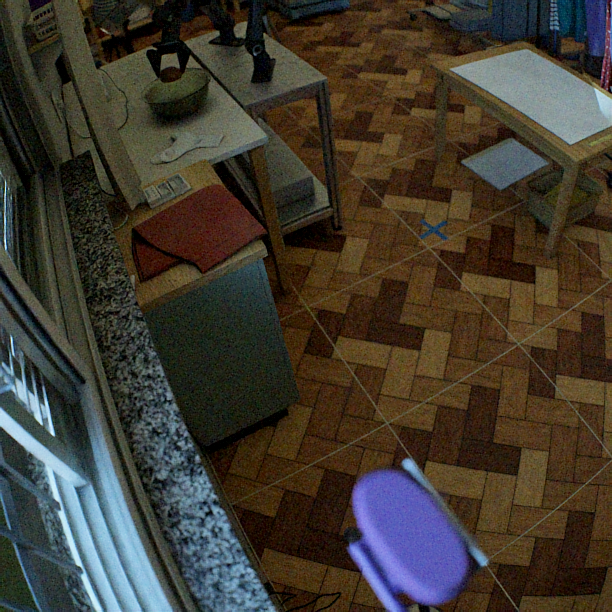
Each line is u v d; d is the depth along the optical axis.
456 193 2.400
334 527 1.514
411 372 1.833
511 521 1.441
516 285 2.020
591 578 1.239
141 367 0.813
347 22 3.901
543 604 1.228
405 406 1.752
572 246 2.117
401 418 1.726
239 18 4.264
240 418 1.647
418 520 0.331
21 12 1.200
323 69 3.346
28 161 1.084
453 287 2.050
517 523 1.433
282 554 1.473
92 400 0.701
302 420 1.764
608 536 1.322
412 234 2.258
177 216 1.246
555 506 1.442
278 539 1.506
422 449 1.645
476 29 3.370
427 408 1.737
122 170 1.200
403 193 2.435
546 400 1.688
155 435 0.733
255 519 1.555
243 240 1.192
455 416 1.704
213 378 1.436
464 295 2.019
